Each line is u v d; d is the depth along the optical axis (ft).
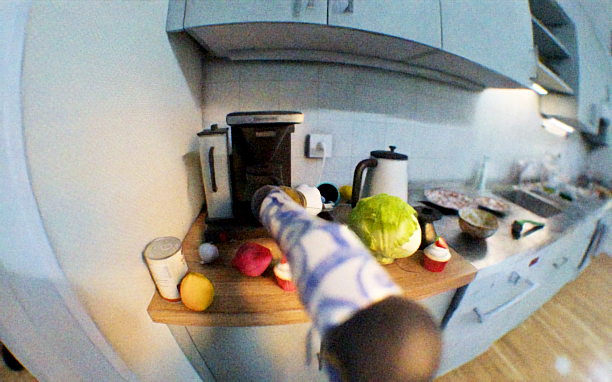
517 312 2.615
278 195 1.192
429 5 1.542
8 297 0.193
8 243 0.233
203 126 2.601
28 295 0.270
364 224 1.563
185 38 1.706
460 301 1.679
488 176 3.768
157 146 1.442
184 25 1.291
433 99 3.037
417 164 3.343
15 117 0.247
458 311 1.753
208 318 1.141
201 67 2.343
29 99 0.312
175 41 1.504
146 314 1.057
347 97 2.822
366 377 0.355
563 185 4.079
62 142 0.524
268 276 1.518
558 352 2.230
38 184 0.404
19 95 0.244
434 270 1.528
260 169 1.914
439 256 1.485
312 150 2.855
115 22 0.688
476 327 2.067
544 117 3.681
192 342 1.367
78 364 0.377
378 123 3.015
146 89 1.192
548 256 2.227
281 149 2.264
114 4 0.621
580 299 3.217
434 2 1.534
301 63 2.575
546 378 1.866
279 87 2.630
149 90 1.235
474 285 1.634
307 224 0.773
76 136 0.607
